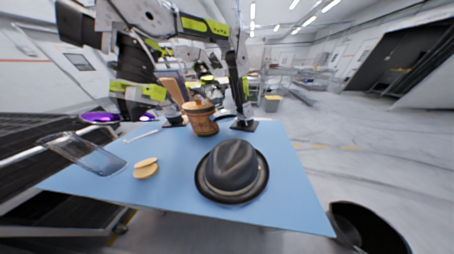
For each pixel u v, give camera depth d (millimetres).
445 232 766
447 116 2261
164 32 205
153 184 340
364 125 2055
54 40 2616
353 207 757
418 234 762
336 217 848
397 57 3071
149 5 177
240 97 461
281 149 460
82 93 3045
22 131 432
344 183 1095
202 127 503
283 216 259
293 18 5701
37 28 2338
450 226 792
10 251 536
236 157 310
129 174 375
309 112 2668
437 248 703
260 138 533
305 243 741
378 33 4254
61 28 148
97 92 3431
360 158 1368
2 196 406
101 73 3488
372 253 632
